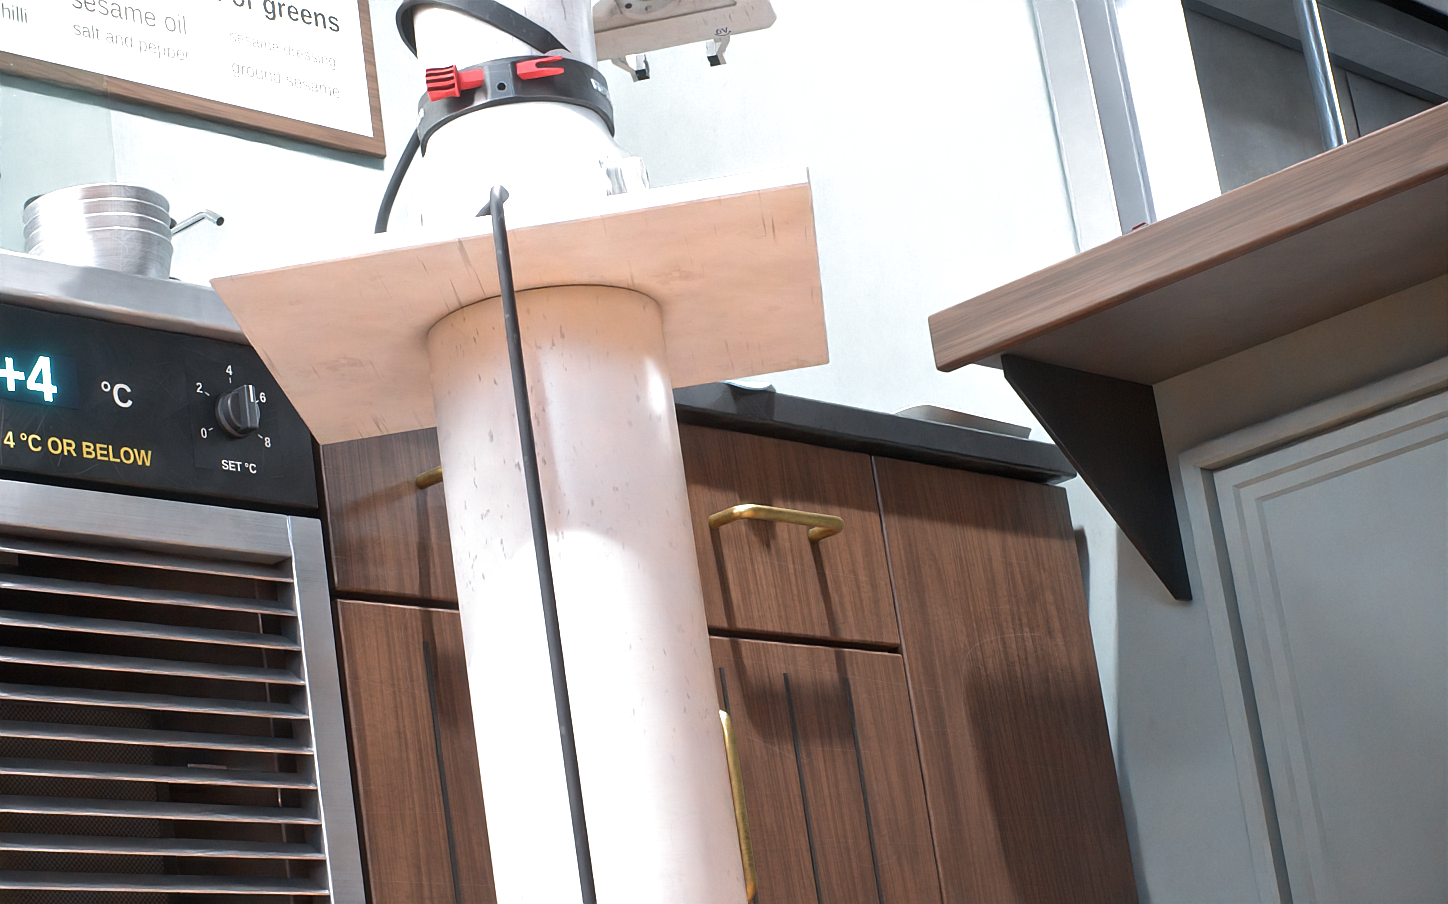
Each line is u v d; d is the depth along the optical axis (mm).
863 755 2564
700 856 1780
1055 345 2706
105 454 2075
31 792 2072
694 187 1760
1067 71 2899
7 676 2375
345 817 2137
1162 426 2856
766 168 3218
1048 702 2775
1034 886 2682
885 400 3079
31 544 2025
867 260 3114
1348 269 2620
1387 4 5339
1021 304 2625
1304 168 2451
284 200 3314
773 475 2585
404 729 2201
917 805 2597
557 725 1786
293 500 2187
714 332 1983
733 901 1792
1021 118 3004
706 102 3286
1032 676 2768
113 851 1987
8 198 3037
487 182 1810
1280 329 2757
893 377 3075
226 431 2157
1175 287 2599
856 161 3138
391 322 1876
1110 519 2883
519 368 1699
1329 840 2690
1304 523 2743
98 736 2010
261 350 1889
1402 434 2677
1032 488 2853
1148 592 2846
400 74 3504
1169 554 2805
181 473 2119
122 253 2191
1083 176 2874
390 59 3499
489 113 1876
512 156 1816
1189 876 2782
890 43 3125
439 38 1933
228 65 3293
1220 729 2778
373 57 3461
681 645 1821
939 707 2657
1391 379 2667
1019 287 2629
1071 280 2593
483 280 1829
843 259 3135
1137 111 2915
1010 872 2663
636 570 1816
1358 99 5208
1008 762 2706
